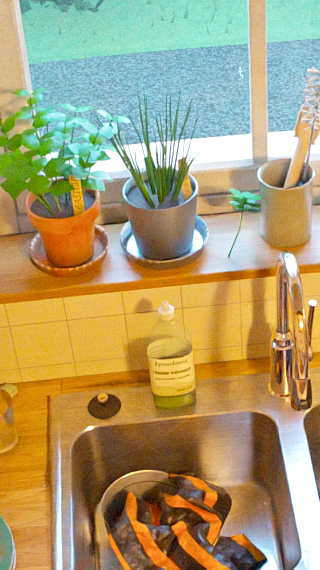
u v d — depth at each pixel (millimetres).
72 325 2010
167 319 1897
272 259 1967
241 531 2066
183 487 1979
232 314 2045
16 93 1775
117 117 1829
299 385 1748
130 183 1932
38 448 1971
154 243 1923
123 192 1900
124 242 1981
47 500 1887
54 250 1918
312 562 1790
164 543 1958
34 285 1925
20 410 2037
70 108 1831
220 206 2090
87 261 1962
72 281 1931
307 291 2030
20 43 1801
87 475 2051
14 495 1895
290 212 1930
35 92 1770
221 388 2069
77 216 1854
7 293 1911
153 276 1937
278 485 2023
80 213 1871
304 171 1923
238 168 2042
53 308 1975
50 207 1897
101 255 1939
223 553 2004
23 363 2057
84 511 1997
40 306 1968
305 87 1795
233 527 2073
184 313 2027
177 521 1982
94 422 2011
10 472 1932
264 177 1953
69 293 1927
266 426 2038
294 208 1926
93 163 1842
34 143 1750
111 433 2021
